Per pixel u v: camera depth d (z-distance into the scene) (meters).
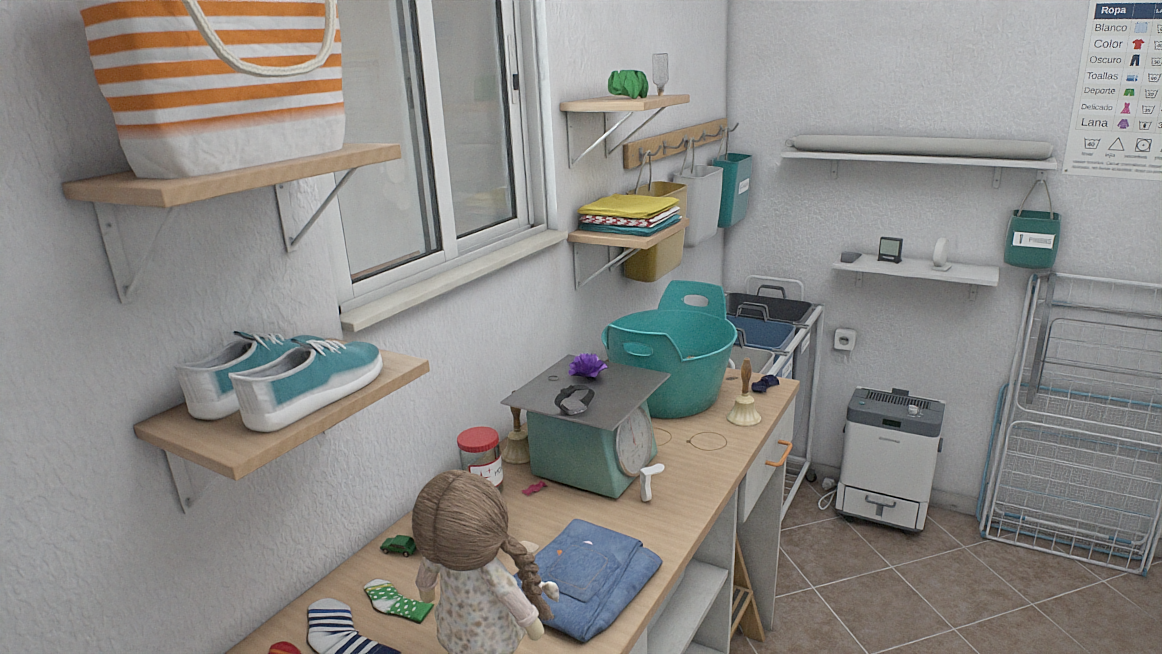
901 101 2.341
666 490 1.440
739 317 2.554
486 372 1.575
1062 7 2.021
